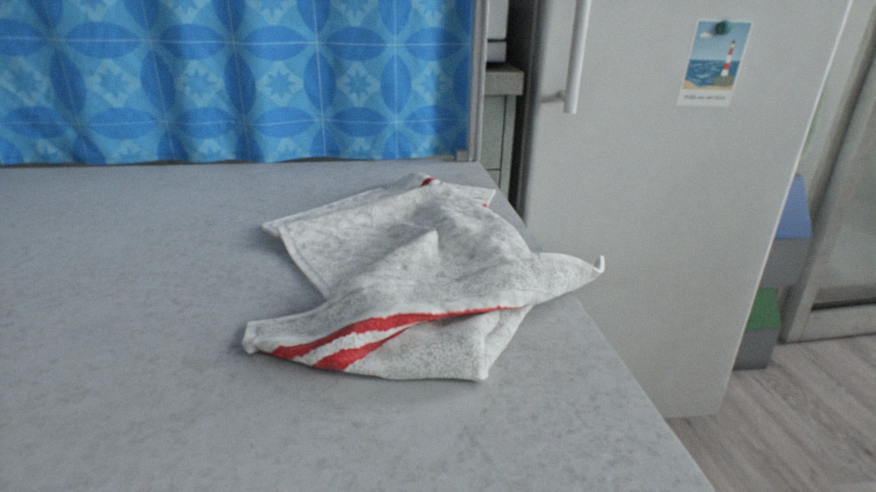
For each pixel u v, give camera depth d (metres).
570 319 0.495
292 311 0.498
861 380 1.645
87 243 0.613
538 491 0.329
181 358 0.435
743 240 1.170
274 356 0.439
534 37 0.999
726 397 1.562
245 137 0.874
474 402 0.396
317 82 0.869
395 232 0.636
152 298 0.513
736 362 1.653
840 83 1.688
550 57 0.956
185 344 0.451
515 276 0.478
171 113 0.852
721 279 1.208
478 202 0.686
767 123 1.060
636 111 1.018
